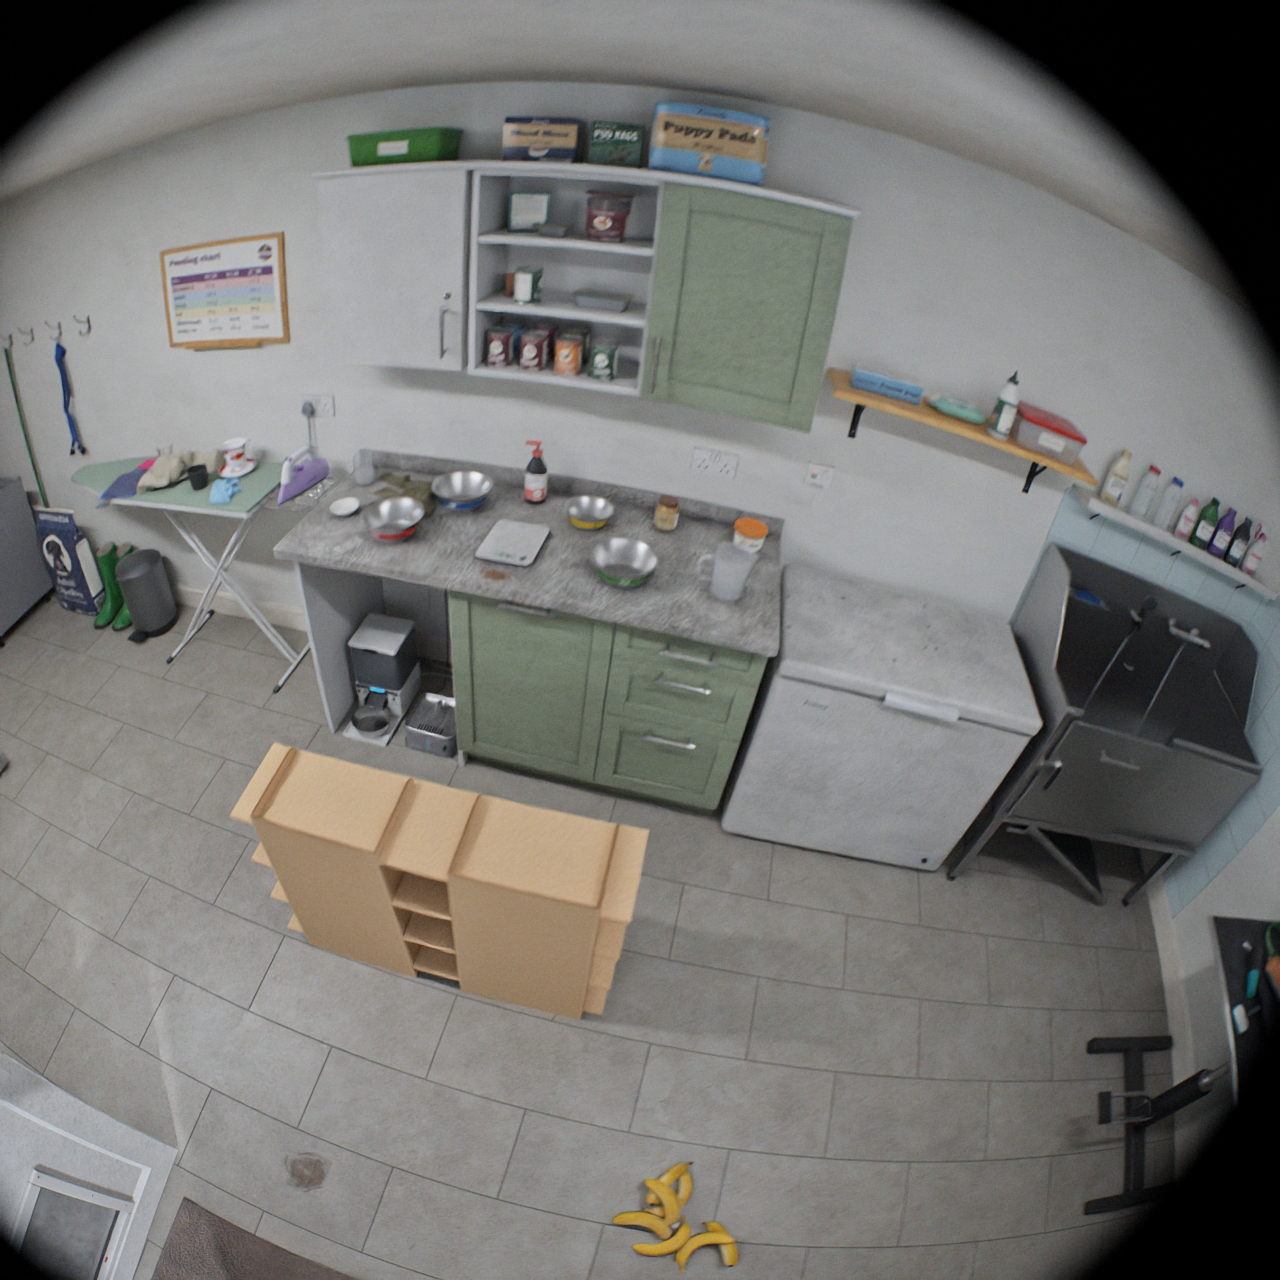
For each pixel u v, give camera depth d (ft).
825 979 6.897
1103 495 5.696
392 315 6.052
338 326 6.226
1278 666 5.353
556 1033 6.404
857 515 7.158
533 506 7.602
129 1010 5.911
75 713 8.853
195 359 7.632
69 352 7.801
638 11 1.935
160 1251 4.052
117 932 6.552
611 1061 6.211
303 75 3.325
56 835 7.320
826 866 7.982
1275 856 4.849
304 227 6.210
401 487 7.774
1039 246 4.506
